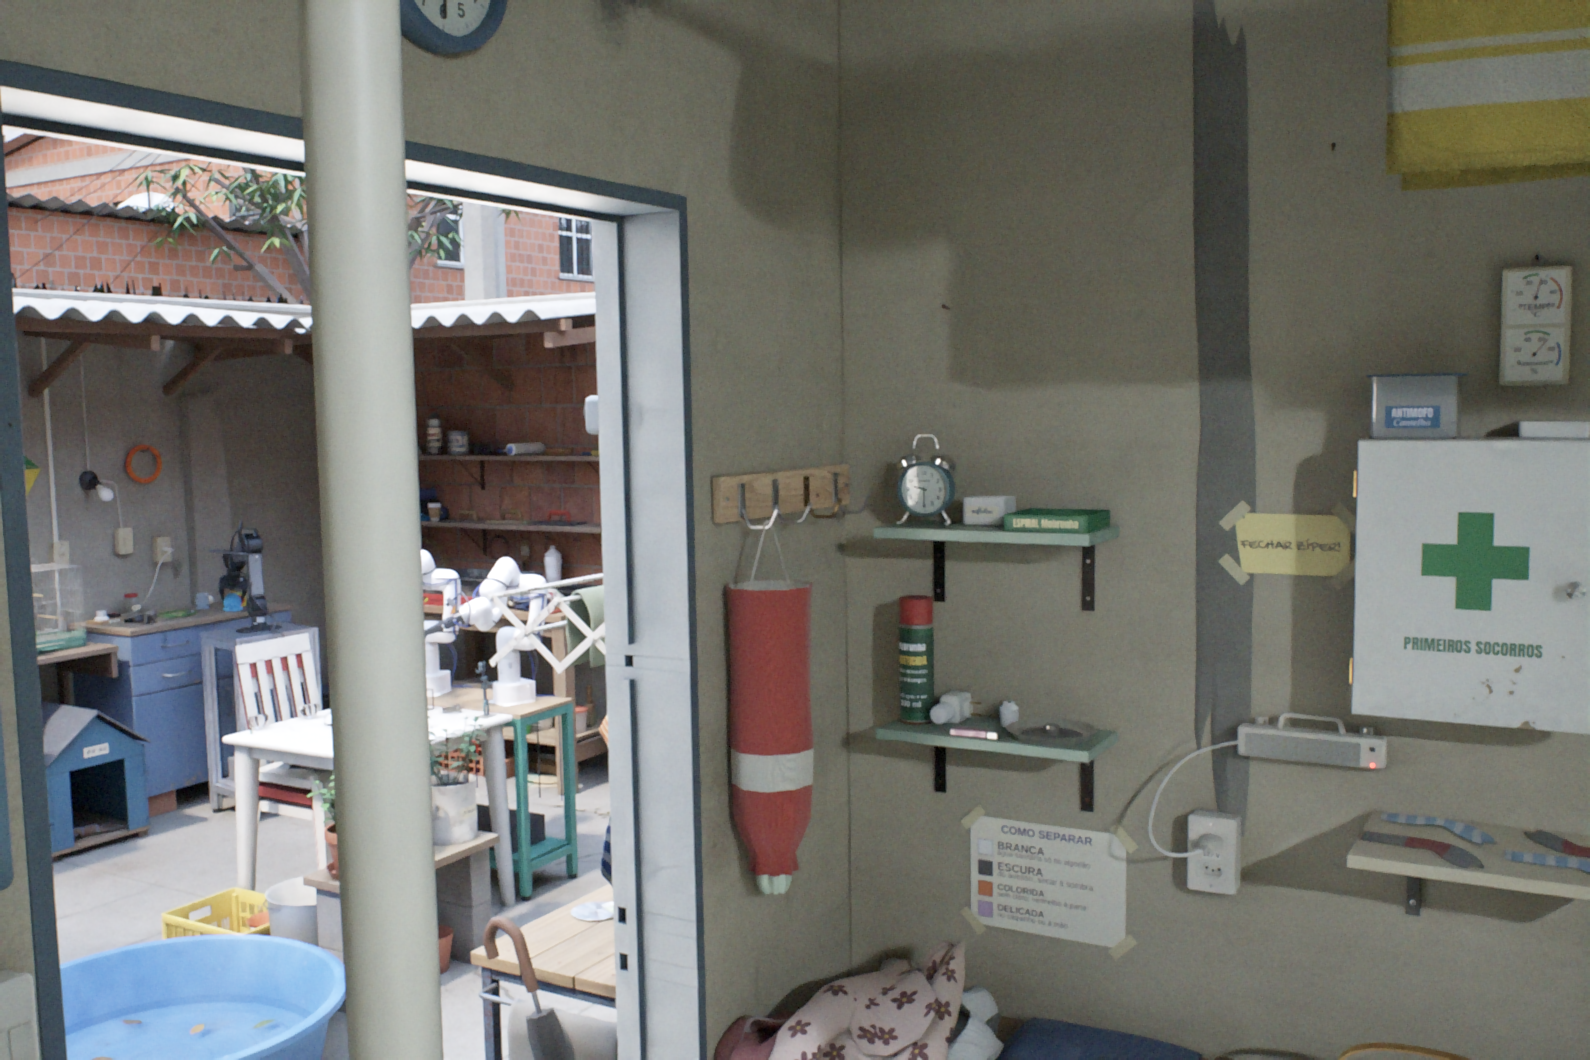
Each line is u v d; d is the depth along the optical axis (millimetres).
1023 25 2259
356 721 363
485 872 4655
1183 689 2228
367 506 358
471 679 7217
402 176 361
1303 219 2075
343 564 360
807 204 2350
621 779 2176
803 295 2348
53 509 6330
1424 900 2077
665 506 2088
